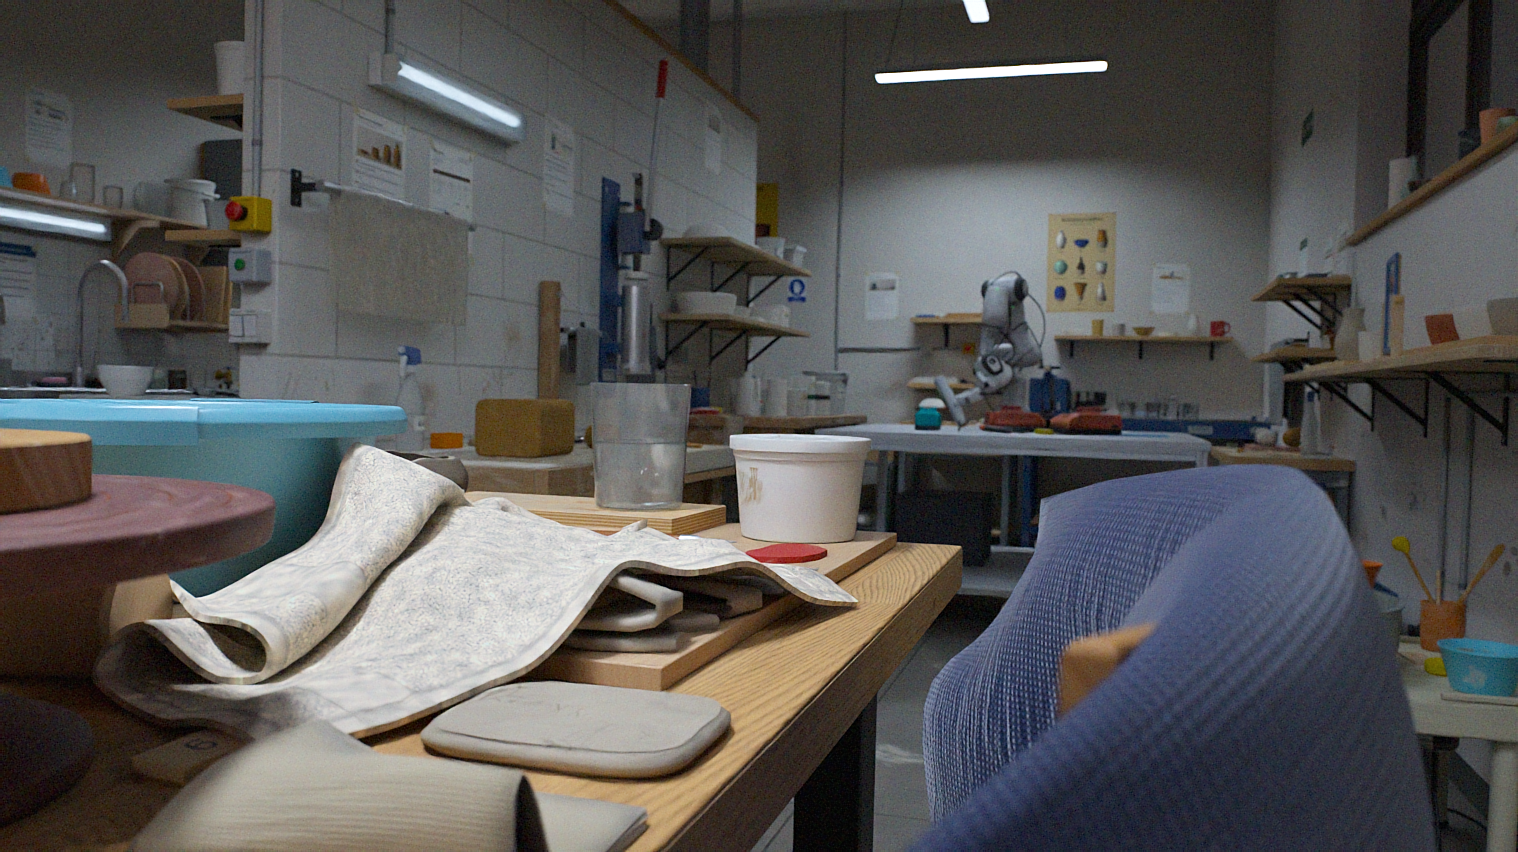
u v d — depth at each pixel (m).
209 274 4.963
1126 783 0.162
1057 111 6.808
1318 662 0.202
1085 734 0.162
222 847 0.302
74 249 4.574
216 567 0.631
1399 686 0.242
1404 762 0.223
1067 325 6.819
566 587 0.548
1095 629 0.475
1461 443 2.829
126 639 0.497
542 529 0.663
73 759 0.374
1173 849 0.163
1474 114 3.378
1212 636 0.187
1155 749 0.168
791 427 4.318
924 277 7.065
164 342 5.036
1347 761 0.196
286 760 0.320
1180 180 6.613
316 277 2.541
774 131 7.327
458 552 0.589
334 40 2.571
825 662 0.584
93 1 4.618
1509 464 2.483
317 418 0.631
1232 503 0.398
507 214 3.339
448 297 2.889
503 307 3.335
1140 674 0.175
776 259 4.978
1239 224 6.524
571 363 3.668
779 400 4.380
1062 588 0.500
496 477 2.300
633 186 4.209
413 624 0.538
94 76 4.638
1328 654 0.207
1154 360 6.678
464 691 0.467
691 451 3.051
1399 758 0.220
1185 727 0.173
